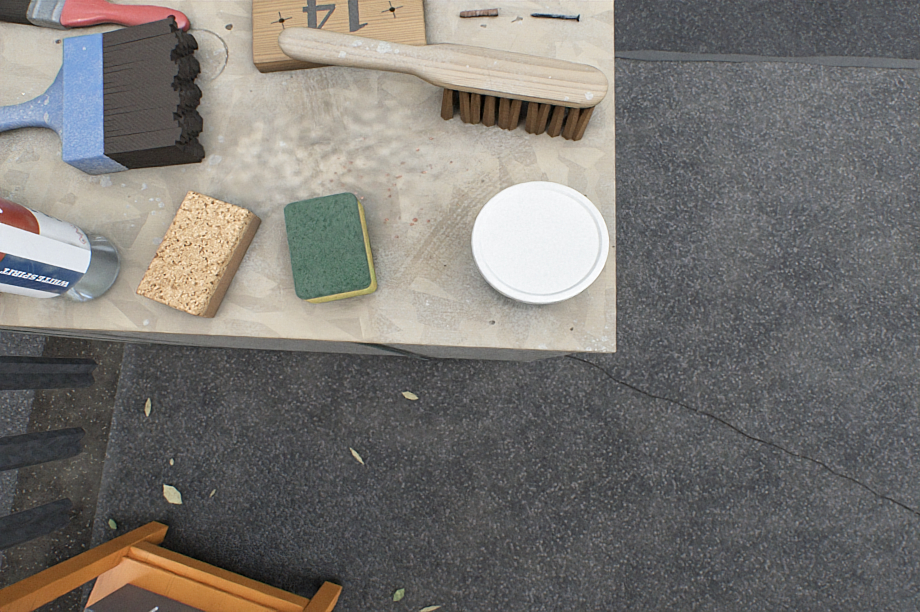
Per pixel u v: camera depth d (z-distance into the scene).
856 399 1.051
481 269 0.341
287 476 1.053
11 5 0.494
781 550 1.002
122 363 1.111
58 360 0.955
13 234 0.345
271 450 1.064
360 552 1.022
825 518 1.010
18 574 1.037
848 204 1.133
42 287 0.388
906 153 1.153
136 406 1.091
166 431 1.078
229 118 0.478
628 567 1.004
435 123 0.471
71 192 0.469
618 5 1.242
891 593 0.980
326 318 0.439
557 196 0.351
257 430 1.073
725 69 1.203
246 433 1.073
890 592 0.981
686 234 1.127
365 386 1.086
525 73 0.405
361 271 0.413
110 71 0.452
